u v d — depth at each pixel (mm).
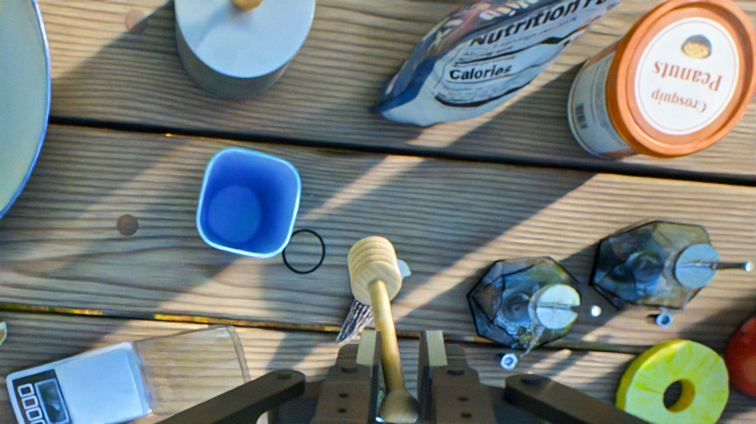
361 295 266
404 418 200
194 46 418
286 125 494
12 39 451
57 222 503
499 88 412
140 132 525
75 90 480
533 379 163
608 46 469
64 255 509
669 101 439
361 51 484
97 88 480
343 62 485
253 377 542
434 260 526
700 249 463
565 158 512
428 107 443
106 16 469
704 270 457
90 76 478
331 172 504
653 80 435
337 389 159
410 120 475
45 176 494
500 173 511
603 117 461
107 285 517
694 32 429
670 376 545
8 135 472
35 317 520
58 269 512
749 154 518
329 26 478
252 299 526
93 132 488
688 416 556
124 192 500
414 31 482
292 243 516
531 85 496
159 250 512
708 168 519
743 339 530
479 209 518
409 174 508
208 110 488
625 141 451
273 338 535
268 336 534
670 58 432
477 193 514
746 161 519
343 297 529
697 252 464
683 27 428
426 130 500
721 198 526
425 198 513
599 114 464
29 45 444
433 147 504
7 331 522
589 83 471
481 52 357
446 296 534
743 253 538
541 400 155
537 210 520
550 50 376
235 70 423
